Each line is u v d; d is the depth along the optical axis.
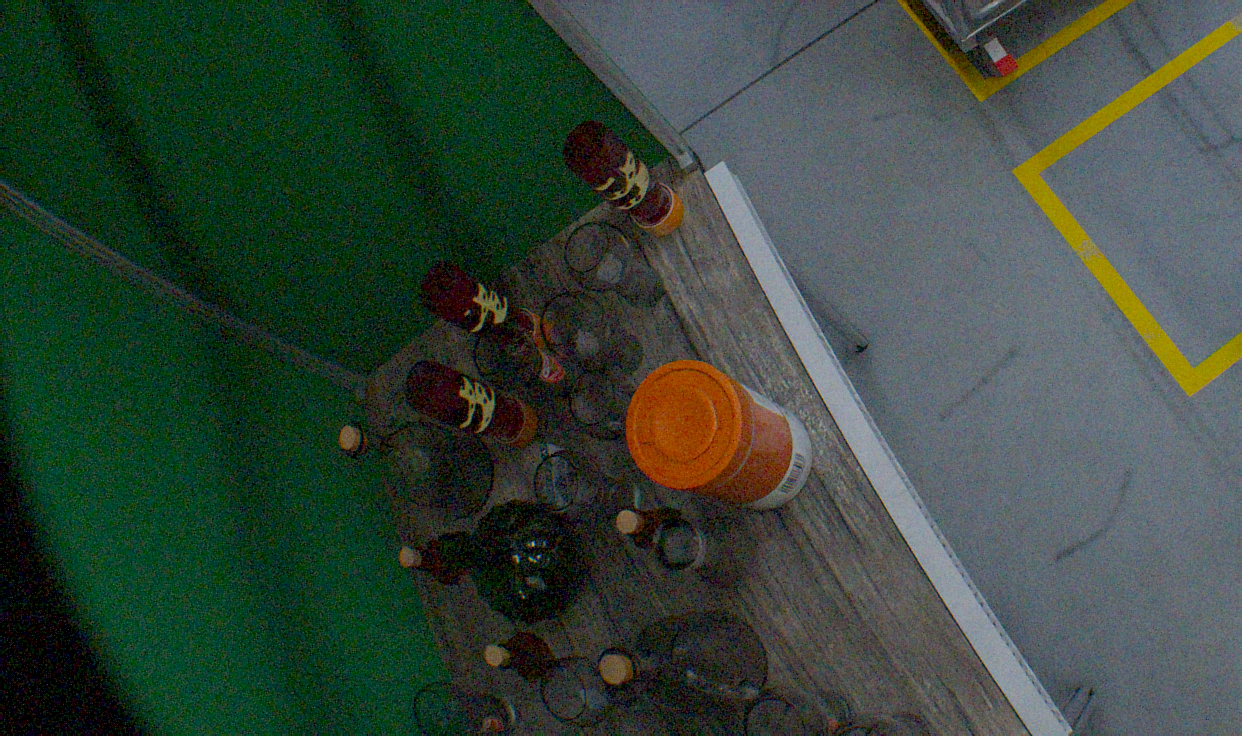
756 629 0.862
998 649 0.818
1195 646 1.447
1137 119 1.935
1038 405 1.707
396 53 0.780
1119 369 1.709
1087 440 1.660
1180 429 1.635
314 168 0.803
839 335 1.703
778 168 2.046
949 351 1.787
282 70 0.699
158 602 0.498
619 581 0.907
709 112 2.153
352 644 0.744
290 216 0.820
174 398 0.681
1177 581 1.509
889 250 1.907
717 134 2.120
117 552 0.479
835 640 0.845
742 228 1.081
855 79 2.113
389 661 0.786
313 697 0.627
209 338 0.796
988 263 1.854
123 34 0.540
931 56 2.102
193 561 0.580
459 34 0.815
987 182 1.935
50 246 0.562
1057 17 2.086
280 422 0.858
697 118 2.153
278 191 0.787
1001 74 1.909
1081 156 1.921
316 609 0.725
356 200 0.872
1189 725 1.380
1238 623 1.450
